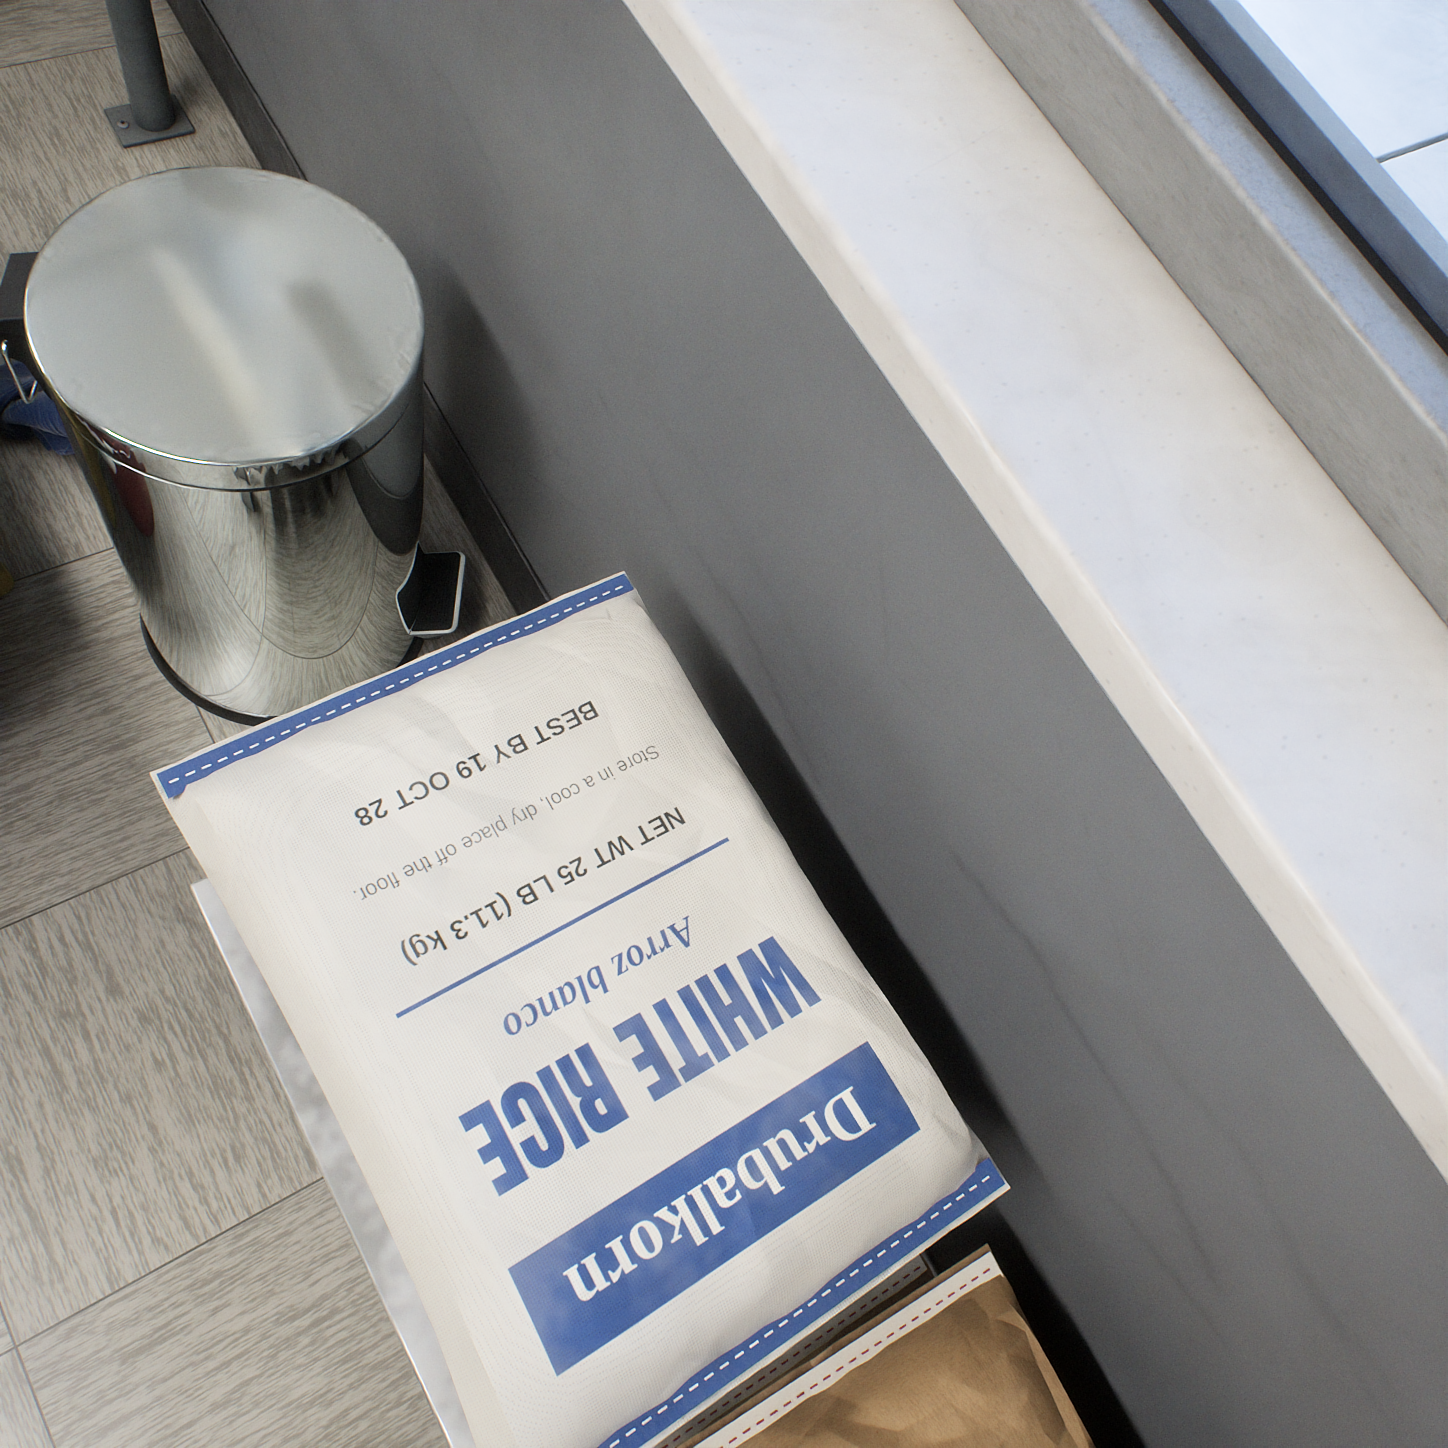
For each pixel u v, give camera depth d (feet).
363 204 3.885
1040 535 1.542
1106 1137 2.338
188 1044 3.470
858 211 1.670
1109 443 1.604
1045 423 1.594
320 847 2.152
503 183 2.925
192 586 3.158
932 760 2.325
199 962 3.558
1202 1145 2.084
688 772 2.341
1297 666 1.527
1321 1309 1.988
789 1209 2.087
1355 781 1.479
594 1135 2.062
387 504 3.150
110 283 2.767
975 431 1.574
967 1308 2.507
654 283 2.497
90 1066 3.397
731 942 2.232
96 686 3.802
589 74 2.384
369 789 2.208
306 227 2.940
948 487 1.954
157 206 2.880
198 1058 3.461
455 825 2.213
